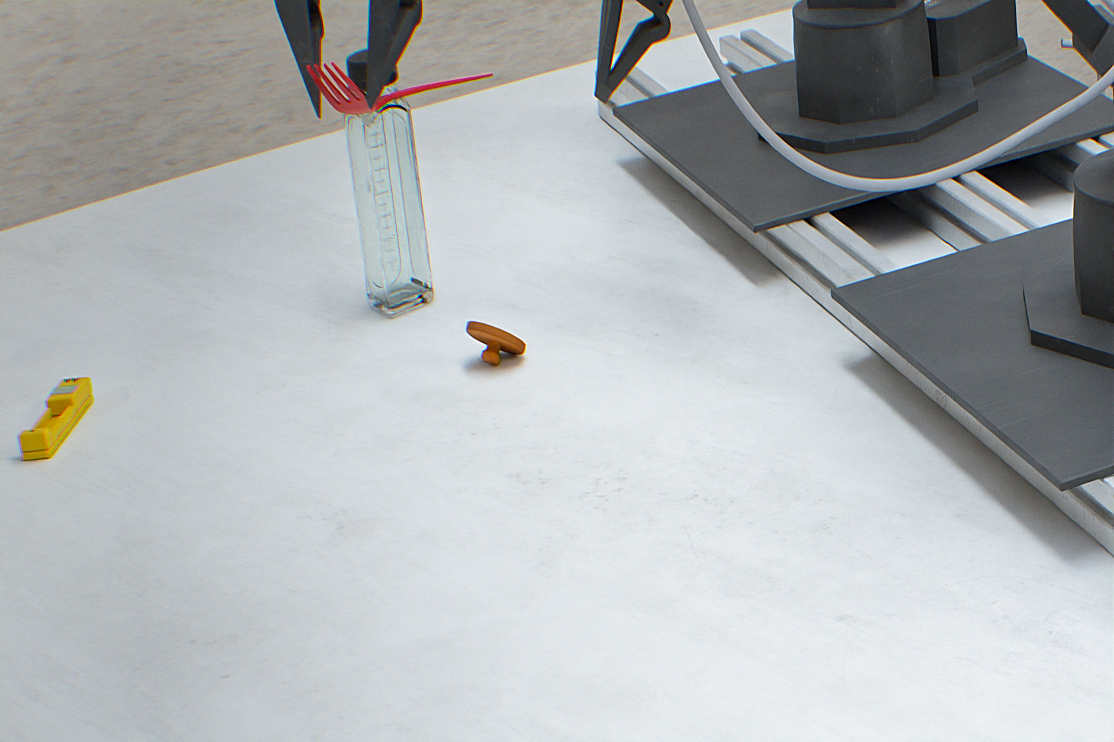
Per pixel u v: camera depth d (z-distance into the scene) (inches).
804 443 70.52
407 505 69.72
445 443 73.09
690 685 59.57
